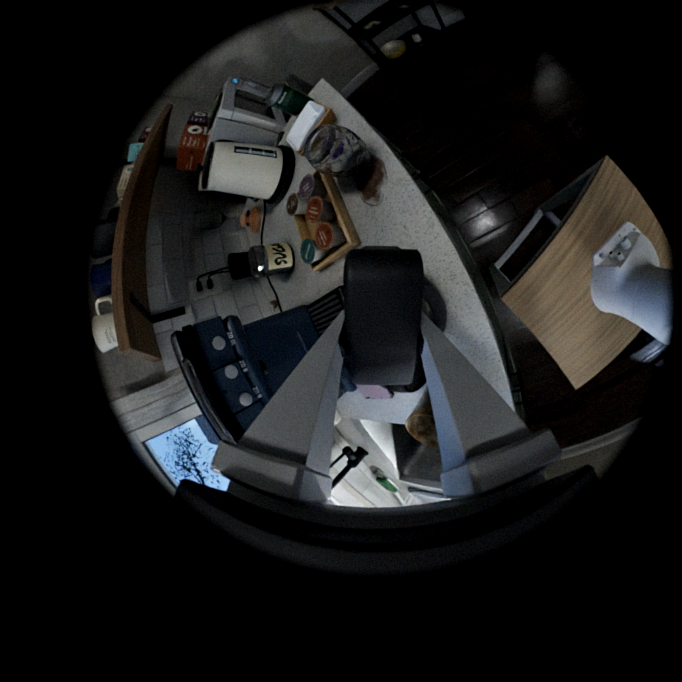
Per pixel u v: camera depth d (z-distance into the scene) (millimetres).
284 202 417
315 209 288
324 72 784
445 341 82
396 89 906
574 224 229
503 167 760
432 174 1001
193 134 256
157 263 295
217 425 86
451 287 244
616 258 156
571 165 513
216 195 535
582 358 249
